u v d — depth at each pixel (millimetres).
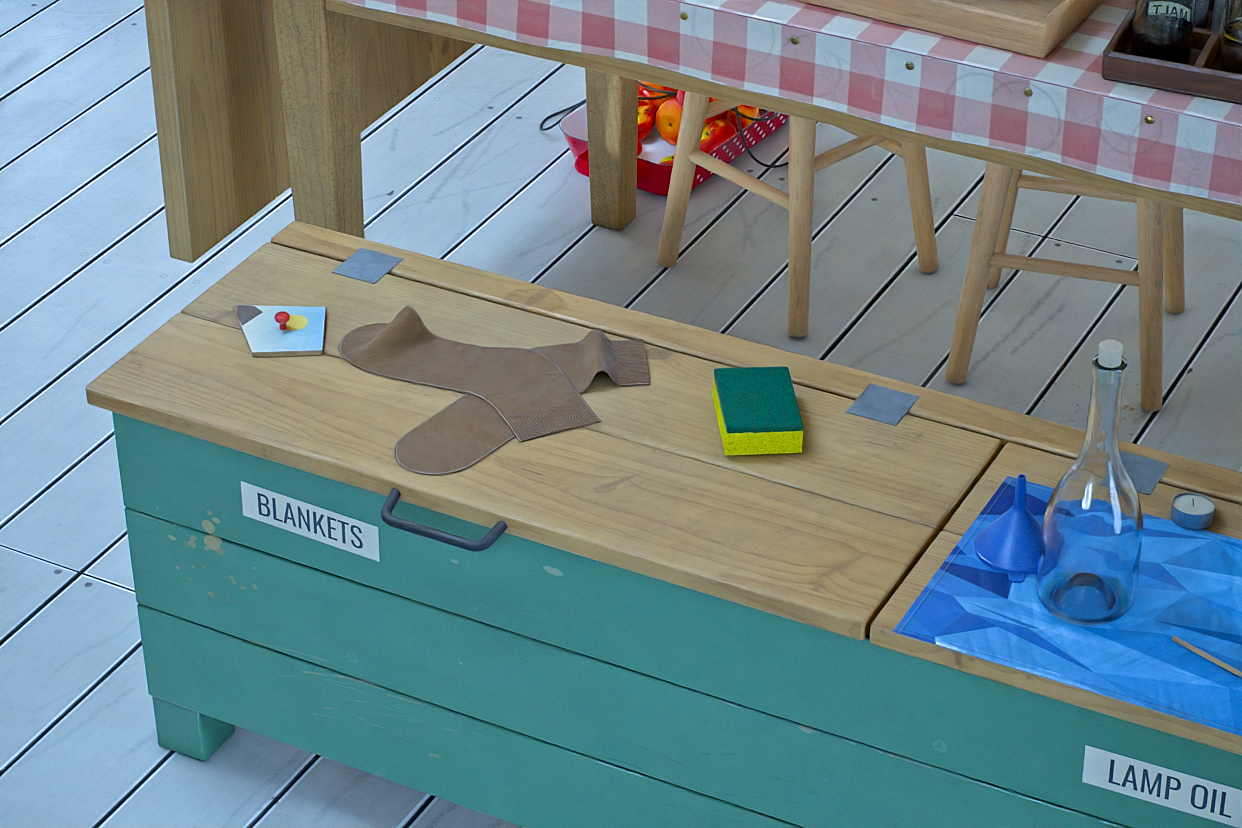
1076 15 2650
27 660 3077
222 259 3790
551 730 2657
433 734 2738
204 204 3187
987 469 2585
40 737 2973
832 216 3881
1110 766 2363
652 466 2589
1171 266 3614
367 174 3983
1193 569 2452
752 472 2581
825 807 2542
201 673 2856
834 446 2615
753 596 2439
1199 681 2324
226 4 3121
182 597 2810
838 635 2431
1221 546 2480
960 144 2726
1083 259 3780
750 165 4000
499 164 4006
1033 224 3859
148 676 2899
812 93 2692
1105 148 2573
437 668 2688
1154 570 2451
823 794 2535
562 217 3878
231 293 2845
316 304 2827
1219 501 2539
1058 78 2572
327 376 2717
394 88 3498
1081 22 2669
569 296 2837
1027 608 2408
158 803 2882
